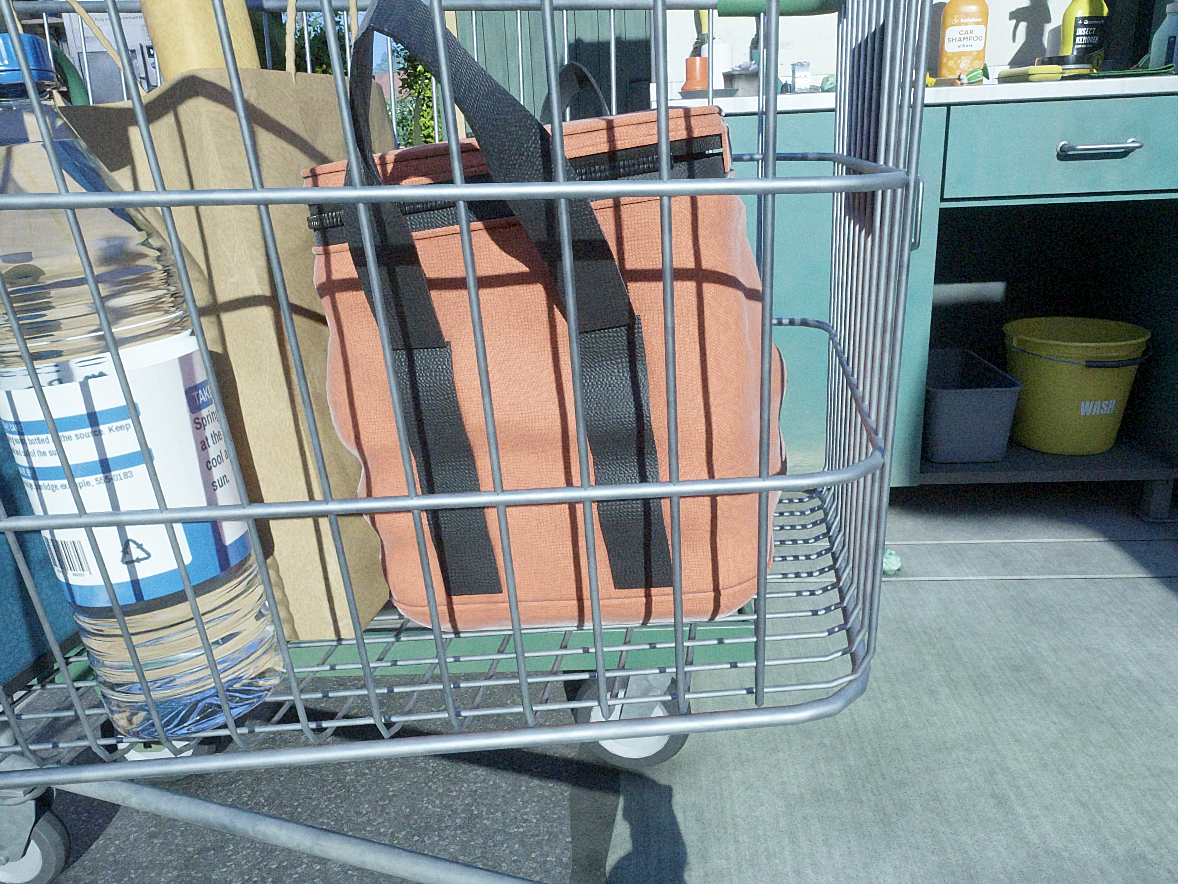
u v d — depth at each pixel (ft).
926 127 5.410
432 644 3.580
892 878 3.395
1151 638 4.866
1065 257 7.419
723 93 5.636
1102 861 3.428
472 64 1.027
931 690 4.508
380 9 0.939
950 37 6.567
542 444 1.384
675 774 4.001
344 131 0.951
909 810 3.727
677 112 1.247
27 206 0.999
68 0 1.778
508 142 1.064
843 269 1.701
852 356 1.511
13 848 3.399
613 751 3.997
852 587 1.493
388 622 3.780
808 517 6.583
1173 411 6.131
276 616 1.237
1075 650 4.789
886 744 4.131
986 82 7.039
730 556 1.448
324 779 4.070
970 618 5.144
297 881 3.507
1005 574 5.627
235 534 1.416
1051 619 5.095
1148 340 6.420
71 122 1.486
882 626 5.104
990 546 6.002
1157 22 6.595
